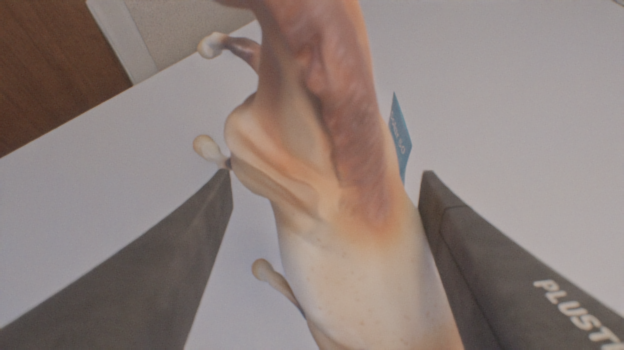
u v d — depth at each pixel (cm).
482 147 54.4
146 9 103.6
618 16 66.7
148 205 51.6
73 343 6.5
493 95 58.9
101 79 108.4
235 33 67.7
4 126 100.3
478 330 8.3
